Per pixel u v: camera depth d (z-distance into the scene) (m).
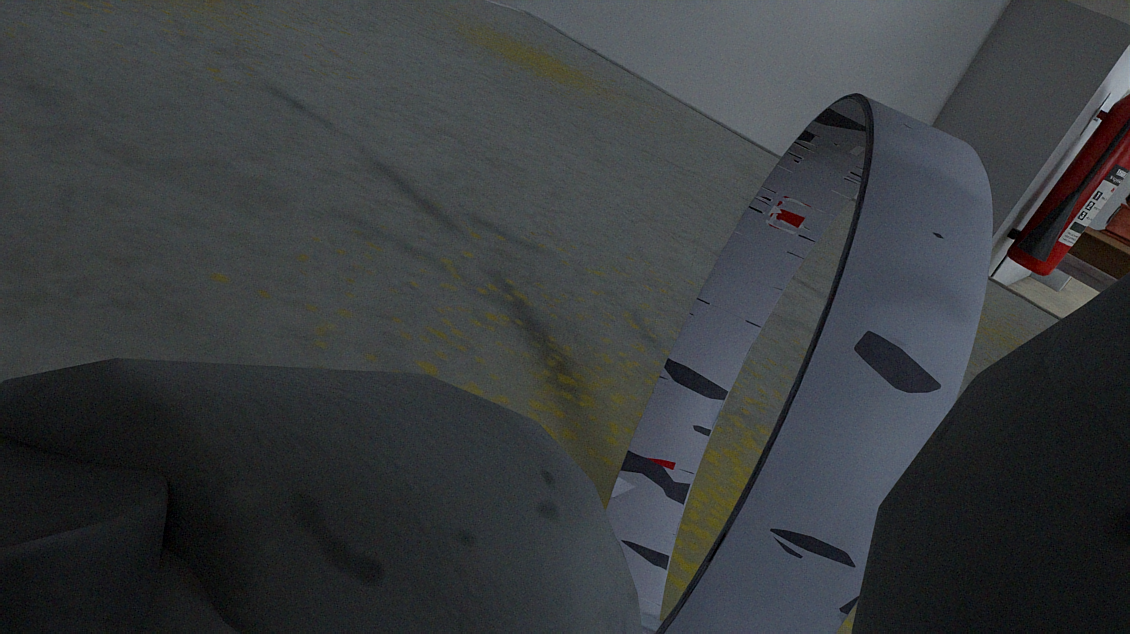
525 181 0.310
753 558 0.070
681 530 0.156
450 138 0.317
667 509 0.143
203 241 0.173
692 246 0.330
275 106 0.264
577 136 0.416
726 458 0.188
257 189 0.205
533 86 0.483
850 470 0.069
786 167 0.127
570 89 0.528
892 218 0.074
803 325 0.302
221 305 0.155
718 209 0.409
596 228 0.297
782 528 0.070
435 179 0.268
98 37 0.250
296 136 0.249
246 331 0.152
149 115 0.216
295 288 0.172
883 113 0.087
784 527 0.070
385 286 0.190
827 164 0.122
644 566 0.135
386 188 0.243
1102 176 2.319
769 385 0.237
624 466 0.145
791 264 0.140
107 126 0.200
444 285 0.202
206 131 0.223
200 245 0.171
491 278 0.219
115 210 0.169
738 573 0.071
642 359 0.216
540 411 0.171
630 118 0.530
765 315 0.146
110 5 0.277
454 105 0.364
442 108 0.350
